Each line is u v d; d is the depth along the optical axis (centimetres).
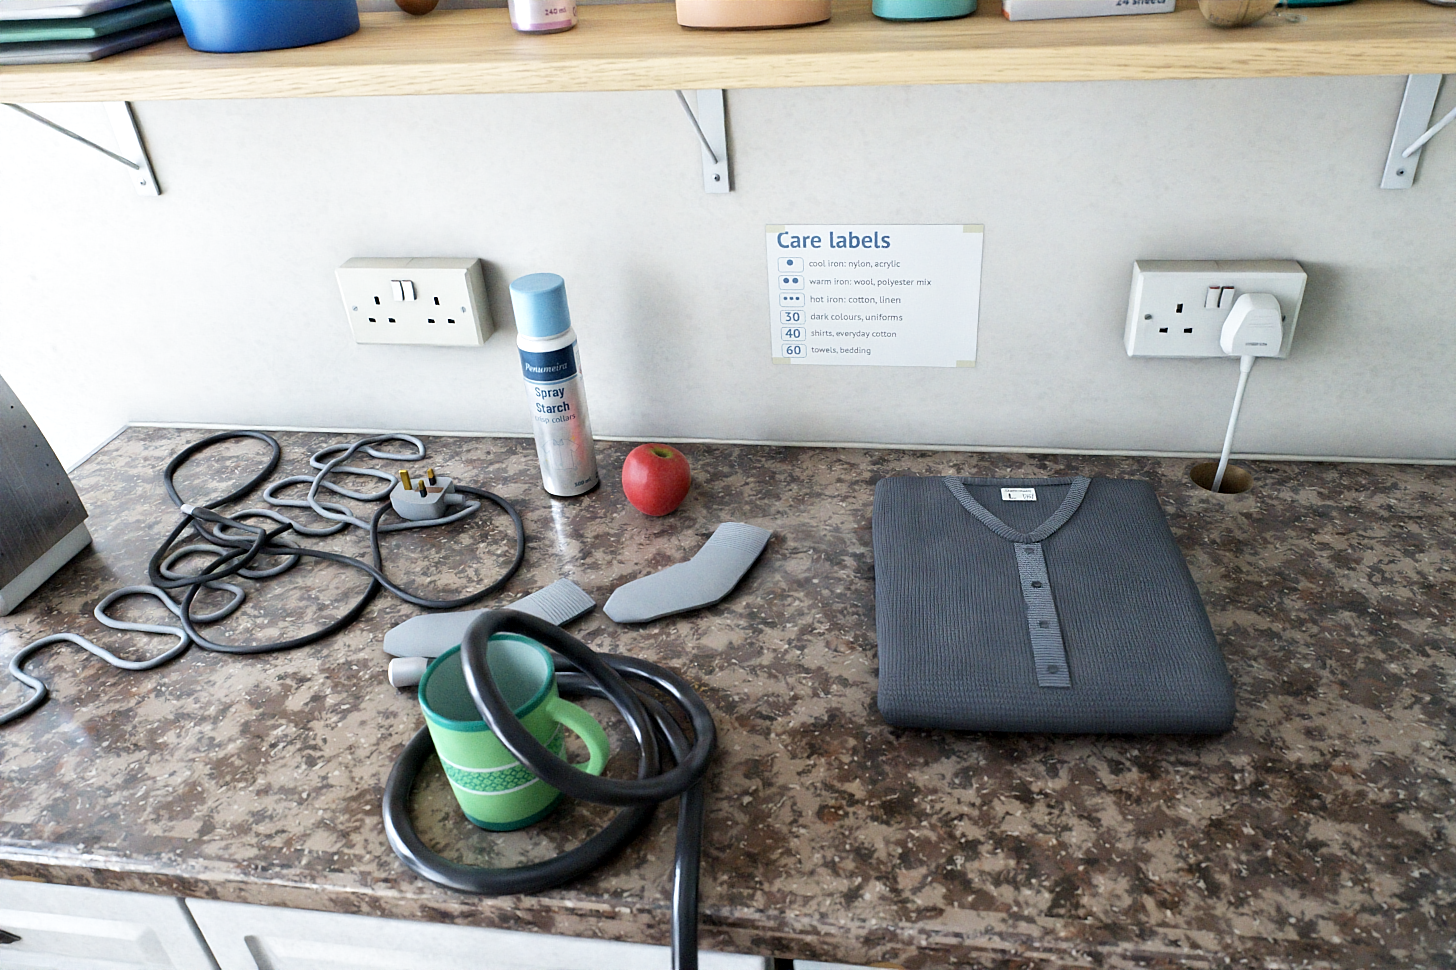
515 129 103.6
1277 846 70.3
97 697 88.4
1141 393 109.0
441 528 107.2
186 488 116.3
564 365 103.1
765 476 112.4
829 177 101.7
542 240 109.4
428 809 76.6
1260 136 94.3
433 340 113.2
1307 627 88.2
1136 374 108.0
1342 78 90.9
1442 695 81.0
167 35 91.3
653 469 103.0
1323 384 105.7
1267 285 97.5
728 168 102.6
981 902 67.9
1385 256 98.3
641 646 90.4
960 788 75.7
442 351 118.2
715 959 70.8
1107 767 76.7
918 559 91.5
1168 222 99.4
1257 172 96.0
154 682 89.6
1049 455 113.1
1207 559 96.6
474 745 69.1
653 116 101.0
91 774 81.1
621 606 93.0
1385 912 65.8
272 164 109.2
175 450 123.7
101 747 83.5
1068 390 110.0
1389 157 93.3
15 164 113.4
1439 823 71.2
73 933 81.0
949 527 95.1
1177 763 76.7
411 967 76.8
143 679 90.0
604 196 105.9
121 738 84.2
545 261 110.6
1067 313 105.6
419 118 104.4
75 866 75.2
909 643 82.6
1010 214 101.1
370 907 72.6
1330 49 67.7
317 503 110.1
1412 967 62.7
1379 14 73.7
